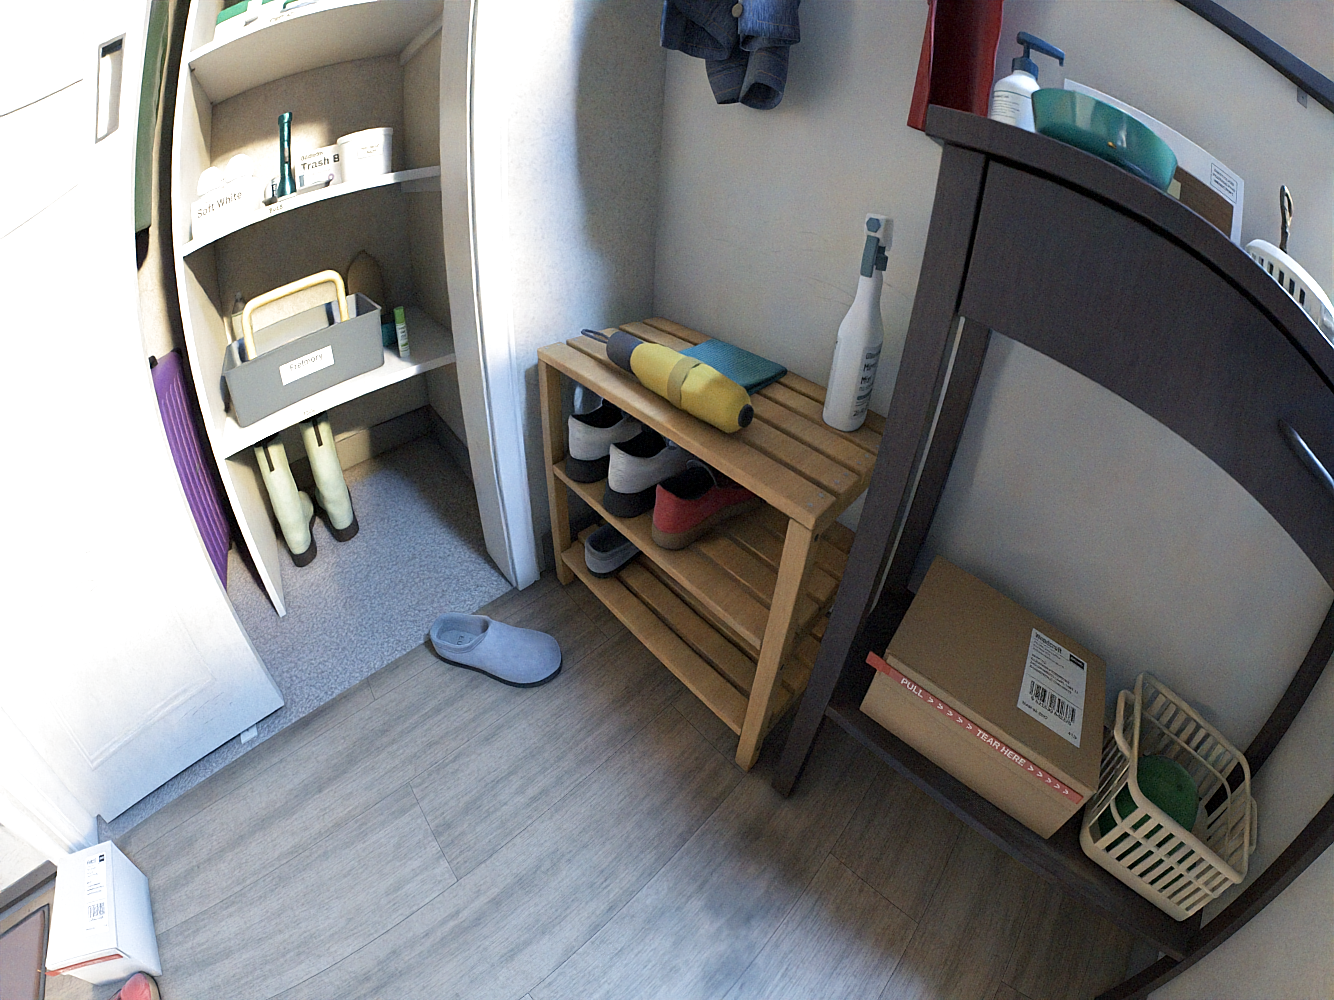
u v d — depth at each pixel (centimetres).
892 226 52.9
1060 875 37.4
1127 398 24.3
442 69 55.4
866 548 45.1
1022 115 32.7
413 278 121.0
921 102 44.6
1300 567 23.9
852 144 58.0
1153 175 19.3
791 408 67.1
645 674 86.7
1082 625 55.2
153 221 47.5
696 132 75.1
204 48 23.5
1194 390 20.0
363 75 81.6
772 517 79.9
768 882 59.9
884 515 42.5
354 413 122.7
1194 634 41.1
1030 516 57.7
